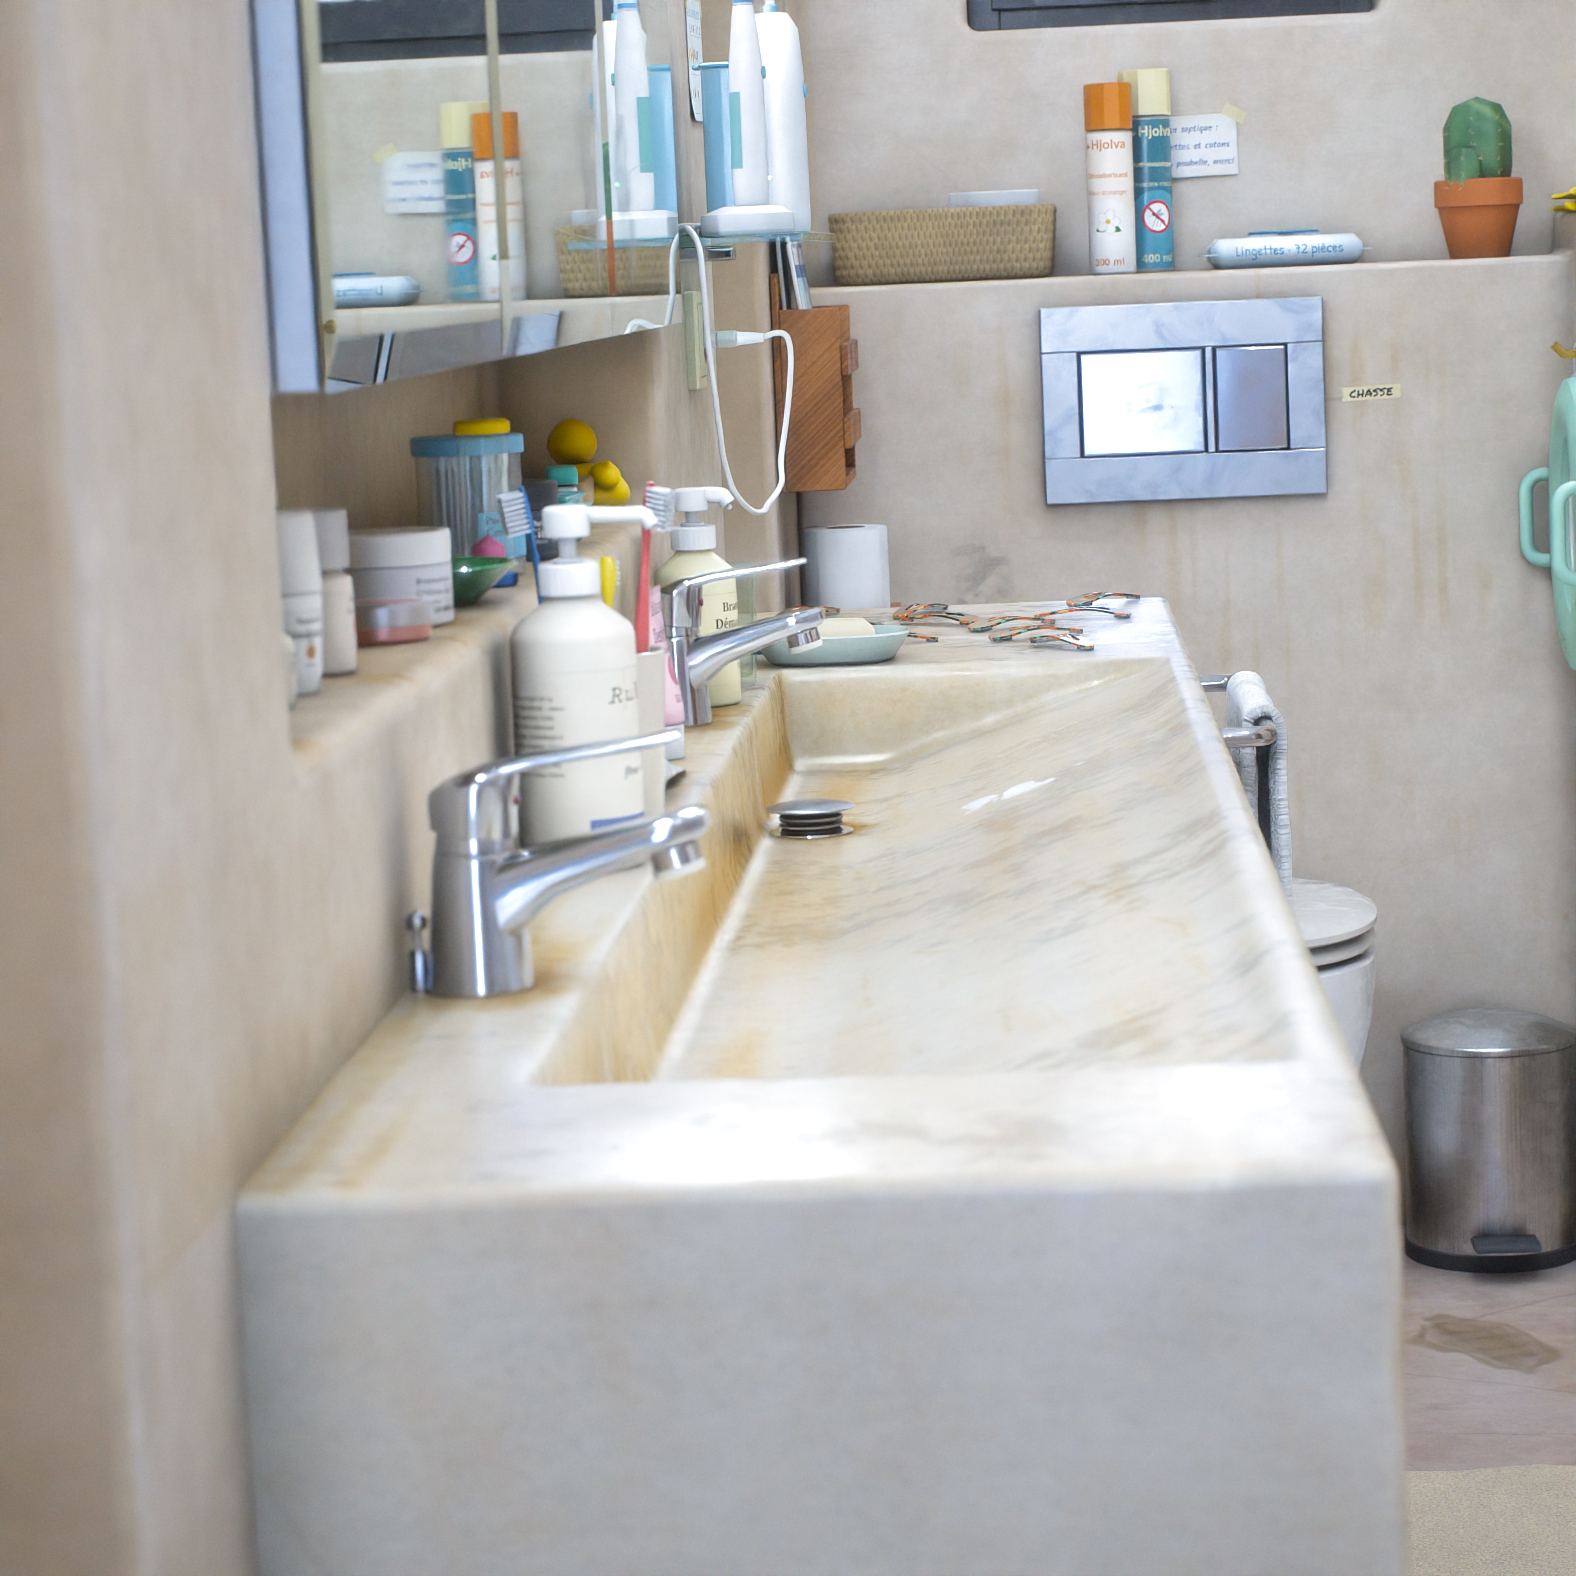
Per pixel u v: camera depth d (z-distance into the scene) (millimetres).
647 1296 1375
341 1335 1383
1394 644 4717
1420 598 4708
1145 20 4953
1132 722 2783
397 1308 1381
